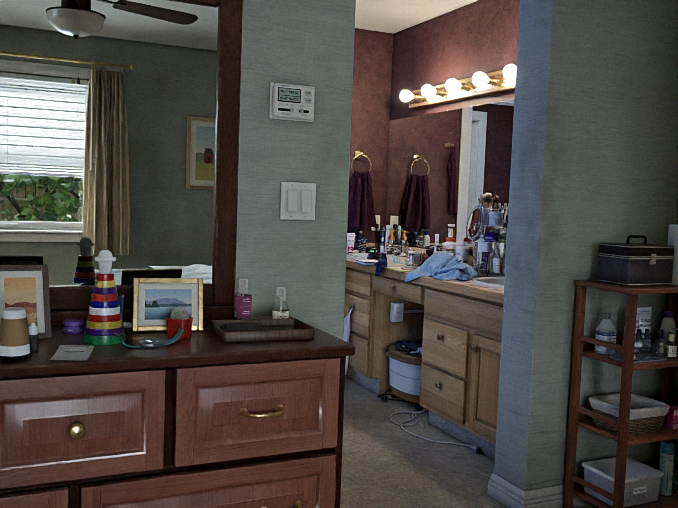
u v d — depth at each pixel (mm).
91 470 1549
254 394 1696
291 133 2202
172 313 1796
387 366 4507
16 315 1488
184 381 1618
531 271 2787
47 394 1498
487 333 3370
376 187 5395
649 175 2960
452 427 3743
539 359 2796
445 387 3657
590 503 2955
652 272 2694
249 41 2123
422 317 4586
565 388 2865
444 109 4721
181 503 1644
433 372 3760
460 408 3536
